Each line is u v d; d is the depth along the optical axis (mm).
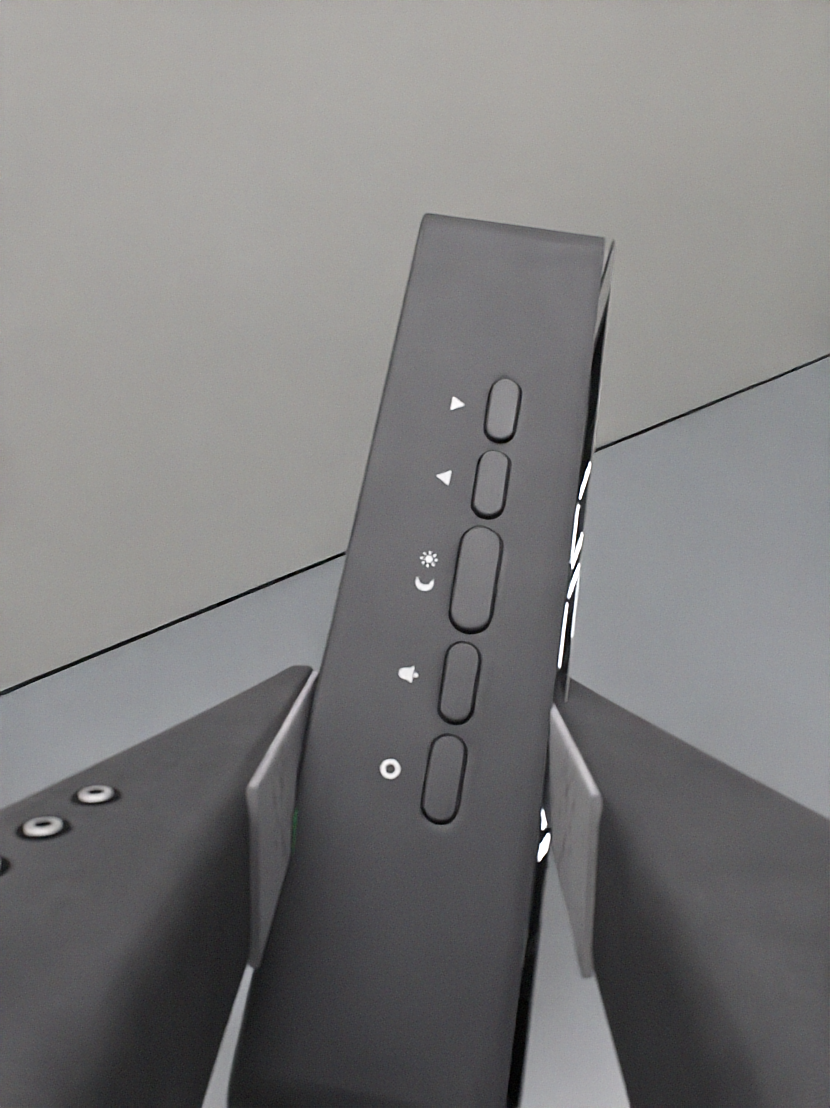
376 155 303
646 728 118
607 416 432
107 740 314
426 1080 112
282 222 298
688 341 435
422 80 298
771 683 318
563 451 148
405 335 157
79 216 264
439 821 124
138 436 310
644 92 347
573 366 155
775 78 378
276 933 118
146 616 351
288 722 122
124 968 62
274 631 352
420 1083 111
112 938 64
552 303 160
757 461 426
